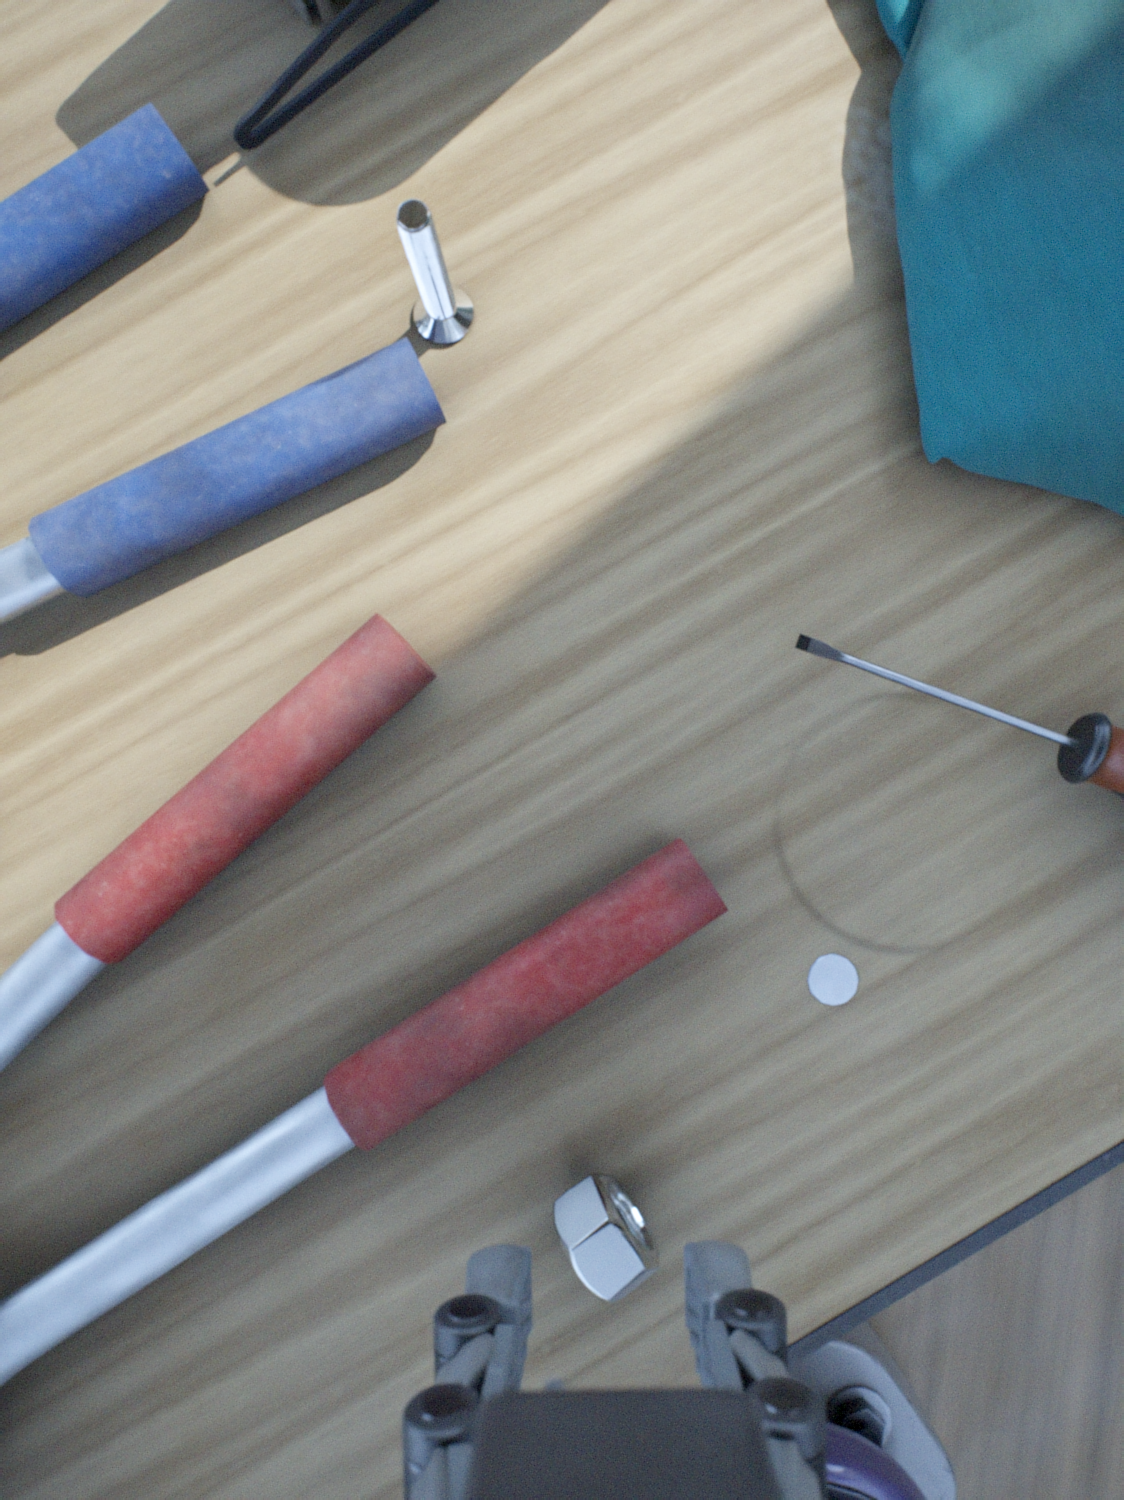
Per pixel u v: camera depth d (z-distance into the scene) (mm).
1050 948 238
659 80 253
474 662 243
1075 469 232
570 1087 237
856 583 244
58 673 243
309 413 226
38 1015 224
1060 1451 415
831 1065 237
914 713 242
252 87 253
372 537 245
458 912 239
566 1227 216
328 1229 235
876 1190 235
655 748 242
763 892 239
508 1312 181
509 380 248
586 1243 211
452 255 250
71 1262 221
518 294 249
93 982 239
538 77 253
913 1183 235
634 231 250
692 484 246
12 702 243
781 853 240
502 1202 235
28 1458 232
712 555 245
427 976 238
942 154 234
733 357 248
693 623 244
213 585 245
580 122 252
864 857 240
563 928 221
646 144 251
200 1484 231
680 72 253
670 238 250
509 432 247
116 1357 233
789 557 245
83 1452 232
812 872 240
